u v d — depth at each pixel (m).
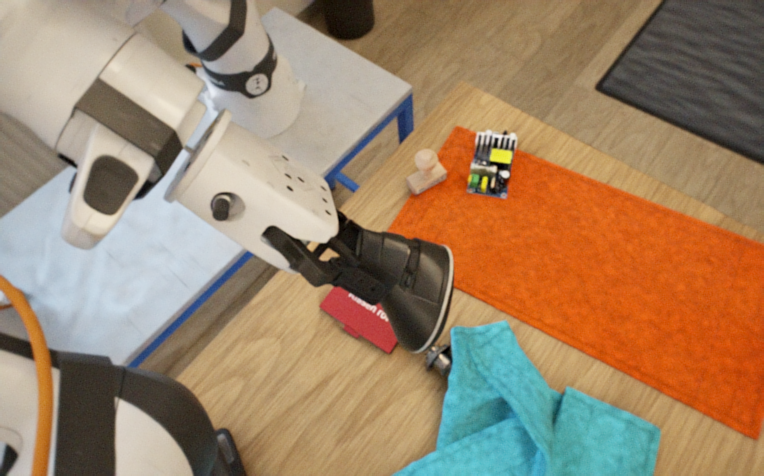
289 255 0.319
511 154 0.720
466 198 0.697
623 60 1.754
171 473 0.261
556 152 0.724
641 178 0.691
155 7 0.339
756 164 1.520
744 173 1.510
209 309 1.461
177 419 0.277
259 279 1.492
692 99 1.648
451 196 0.700
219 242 0.779
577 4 1.916
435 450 0.553
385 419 0.573
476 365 0.567
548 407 0.536
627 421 0.538
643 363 0.572
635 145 1.593
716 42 1.752
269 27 1.004
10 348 0.257
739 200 1.470
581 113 1.672
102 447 0.245
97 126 0.265
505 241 0.660
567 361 0.585
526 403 0.531
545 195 0.687
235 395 0.602
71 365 0.266
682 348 0.576
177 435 0.272
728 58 1.714
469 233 0.671
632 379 0.569
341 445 0.564
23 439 0.263
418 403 0.578
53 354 0.271
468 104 0.781
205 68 0.764
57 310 0.749
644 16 1.853
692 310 0.596
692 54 1.737
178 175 0.332
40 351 0.246
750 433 0.530
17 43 0.248
